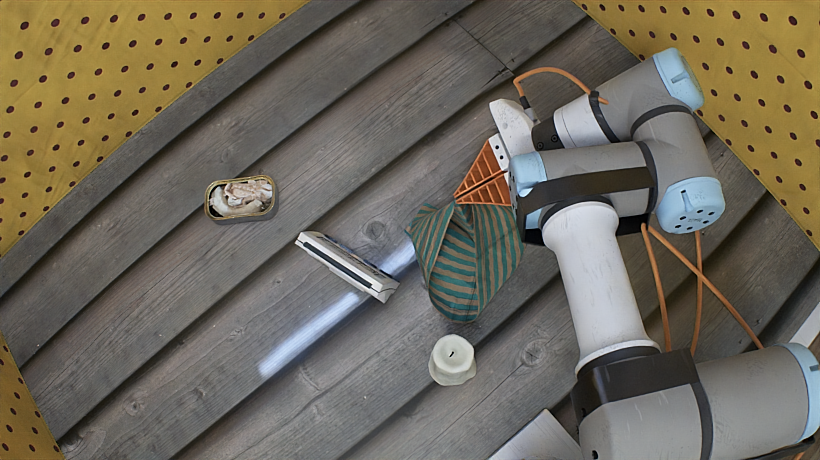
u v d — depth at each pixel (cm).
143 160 90.7
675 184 47.0
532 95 89.4
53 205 89.6
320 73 92.8
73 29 67.6
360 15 95.6
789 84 65.4
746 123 77.9
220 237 86.0
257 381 79.8
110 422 79.1
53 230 88.5
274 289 83.3
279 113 91.2
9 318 84.7
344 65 92.9
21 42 62.6
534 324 79.7
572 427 75.5
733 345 76.8
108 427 78.9
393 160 87.6
